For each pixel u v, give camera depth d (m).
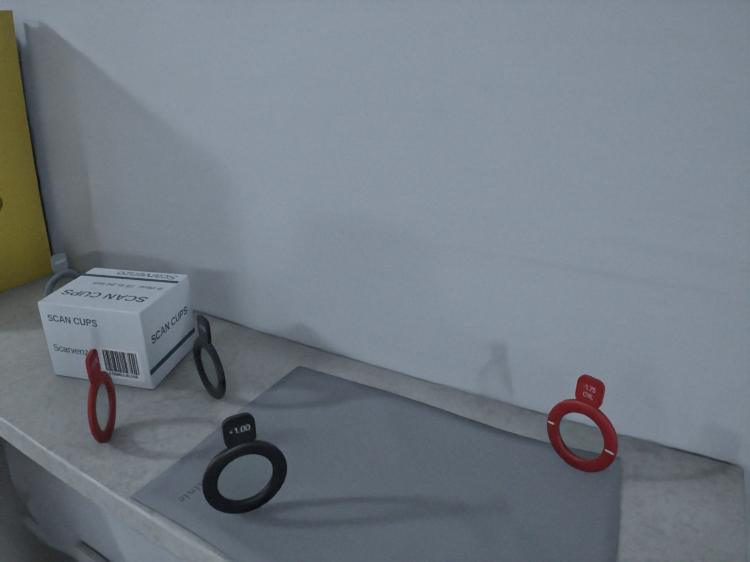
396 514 0.241
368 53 0.299
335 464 0.273
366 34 0.296
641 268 0.262
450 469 0.269
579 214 0.270
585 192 0.265
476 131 0.283
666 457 0.271
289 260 0.375
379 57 0.296
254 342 0.391
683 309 0.257
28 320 0.419
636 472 0.262
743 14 0.206
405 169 0.310
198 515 0.239
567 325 0.291
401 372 0.357
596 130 0.253
